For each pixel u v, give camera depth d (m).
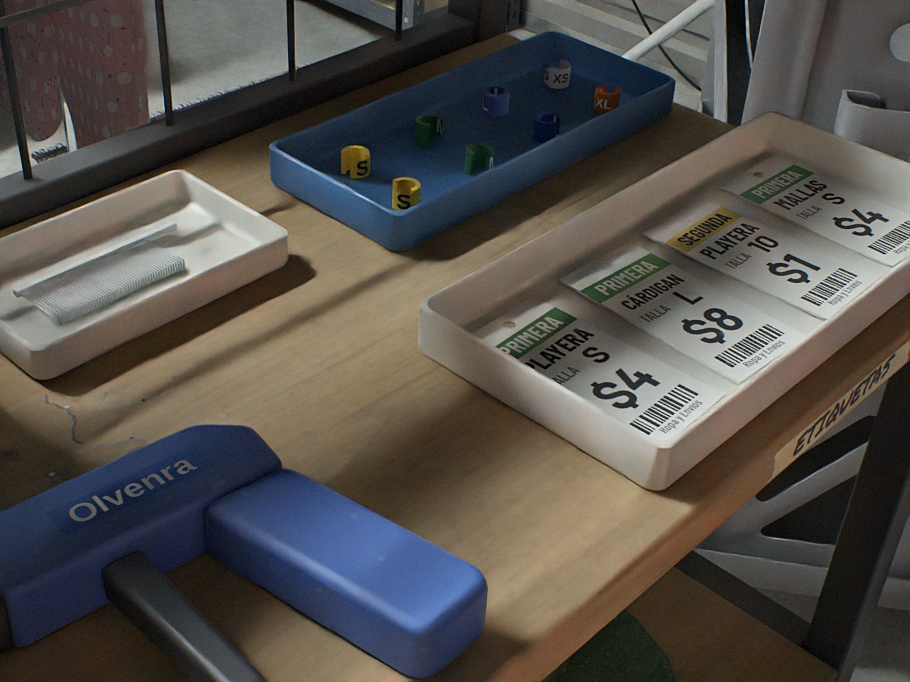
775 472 0.475
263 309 0.515
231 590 0.396
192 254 0.539
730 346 0.500
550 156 0.601
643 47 2.481
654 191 0.578
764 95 1.159
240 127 0.631
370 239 0.560
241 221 0.550
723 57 1.420
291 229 0.564
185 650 0.354
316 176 0.565
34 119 0.728
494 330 0.501
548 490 0.438
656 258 0.549
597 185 0.607
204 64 2.782
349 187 0.555
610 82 0.686
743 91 1.593
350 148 0.594
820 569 1.436
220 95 2.652
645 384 0.479
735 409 0.453
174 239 0.547
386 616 0.362
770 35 1.126
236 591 0.395
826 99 1.156
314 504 0.393
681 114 0.671
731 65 1.612
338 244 0.556
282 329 0.505
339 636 0.383
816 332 0.482
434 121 0.625
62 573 0.369
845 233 0.572
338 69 0.668
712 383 0.485
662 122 0.663
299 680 0.370
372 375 0.484
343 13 3.040
